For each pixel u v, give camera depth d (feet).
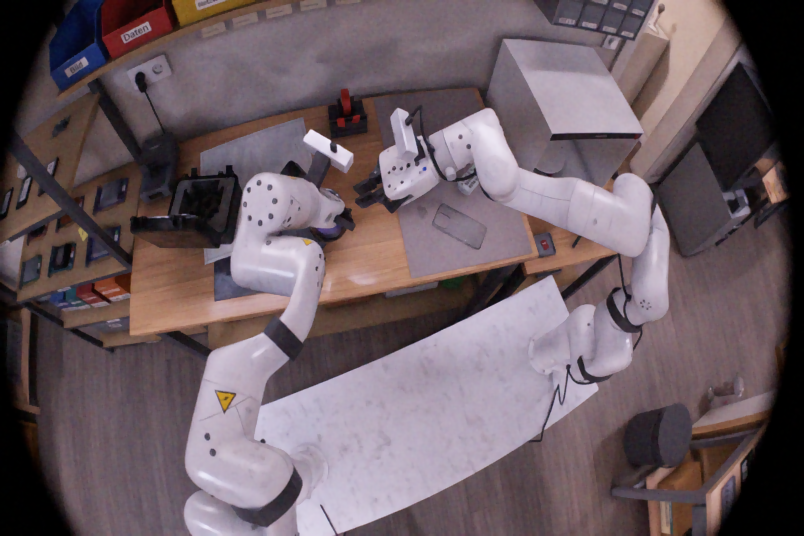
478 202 3.566
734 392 4.741
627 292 2.132
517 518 5.027
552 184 2.090
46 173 1.797
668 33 5.855
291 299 1.447
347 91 3.585
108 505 4.434
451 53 3.759
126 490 4.643
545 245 3.986
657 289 1.720
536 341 3.540
